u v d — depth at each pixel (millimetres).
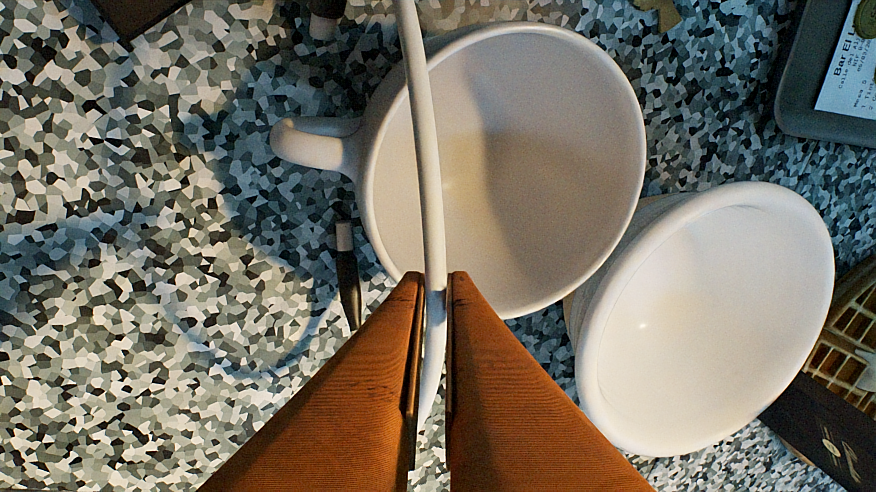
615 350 346
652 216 274
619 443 292
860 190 384
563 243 260
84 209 245
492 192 285
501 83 266
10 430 268
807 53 327
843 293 399
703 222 329
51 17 217
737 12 307
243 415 302
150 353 275
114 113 236
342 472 97
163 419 289
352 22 251
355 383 117
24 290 248
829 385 420
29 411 267
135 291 263
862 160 375
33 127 228
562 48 223
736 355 332
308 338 298
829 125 350
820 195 374
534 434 104
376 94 212
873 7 325
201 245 265
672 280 351
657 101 312
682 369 341
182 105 242
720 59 314
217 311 278
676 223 253
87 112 232
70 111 230
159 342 275
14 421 267
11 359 257
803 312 310
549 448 101
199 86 242
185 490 308
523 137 278
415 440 118
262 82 249
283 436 104
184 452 299
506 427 106
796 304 312
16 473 276
